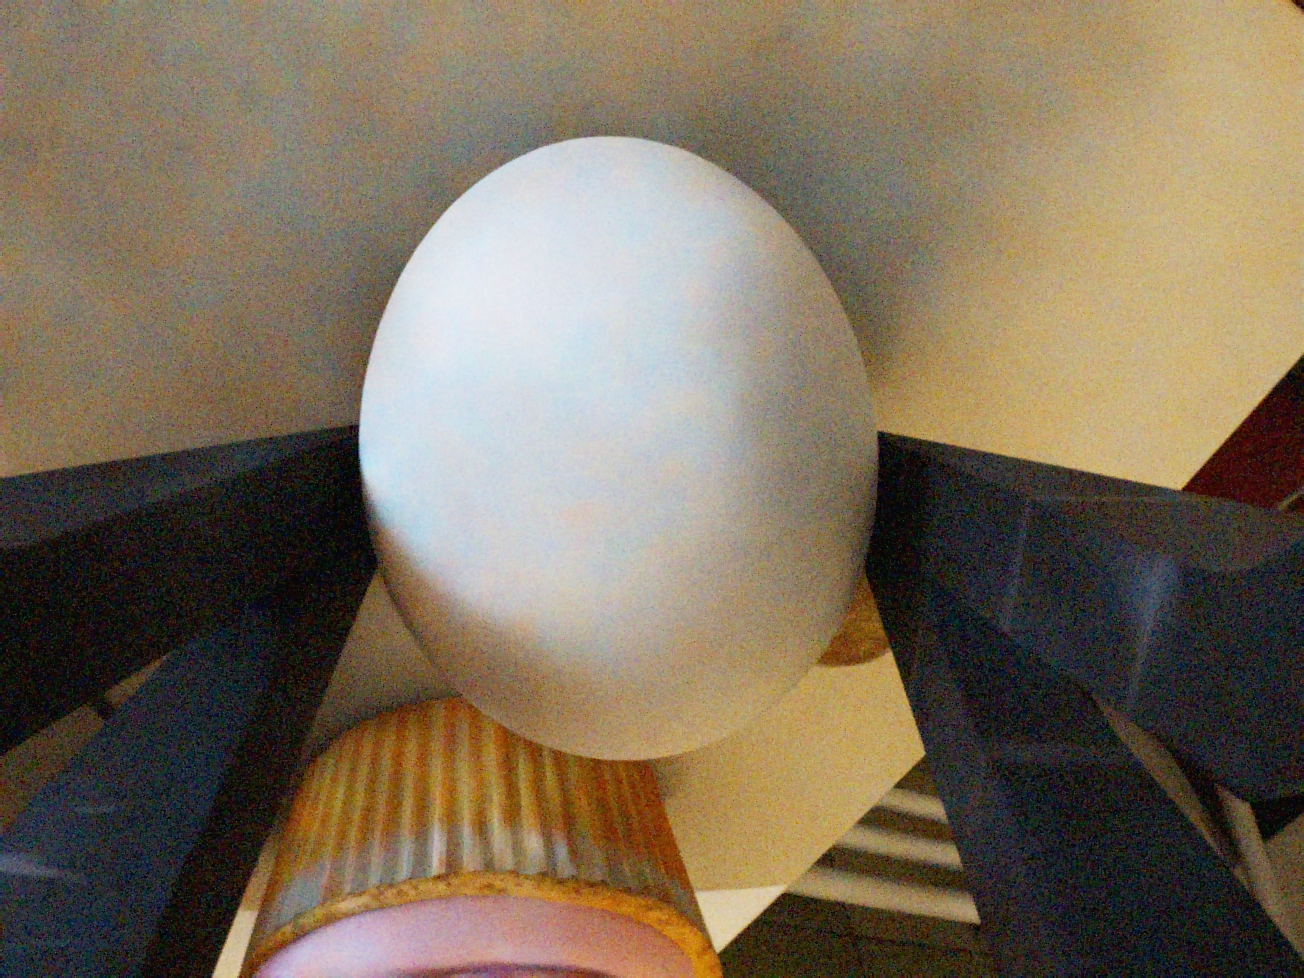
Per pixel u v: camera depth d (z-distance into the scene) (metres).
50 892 0.062
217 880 0.068
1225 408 0.126
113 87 0.088
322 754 0.140
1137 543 0.053
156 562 0.060
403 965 0.107
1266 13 0.097
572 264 0.069
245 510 0.071
